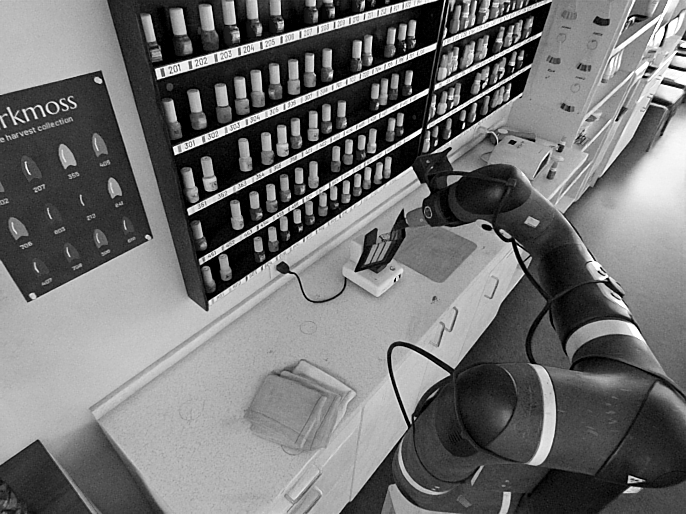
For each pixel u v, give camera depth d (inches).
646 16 96.61
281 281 53.60
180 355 45.38
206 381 43.94
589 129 110.37
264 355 46.50
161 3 28.52
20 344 32.04
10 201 27.16
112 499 48.70
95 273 34.08
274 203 43.01
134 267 36.64
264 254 45.62
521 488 27.31
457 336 70.88
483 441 17.80
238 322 49.68
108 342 38.17
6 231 27.76
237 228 41.23
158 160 32.45
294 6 36.76
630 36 84.04
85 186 30.29
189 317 44.70
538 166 72.31
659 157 159.44
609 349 20.31
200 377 44.25
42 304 31.92
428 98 56.95
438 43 52.55
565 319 23.28
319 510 53.98
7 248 28.27
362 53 46.30
